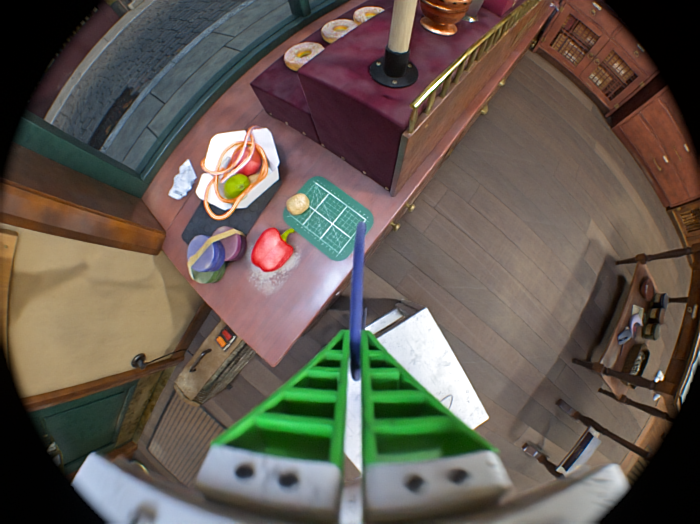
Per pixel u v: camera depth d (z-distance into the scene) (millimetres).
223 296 571
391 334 629
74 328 398
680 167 634
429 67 322
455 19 284
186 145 625
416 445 60
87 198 342
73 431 474
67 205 268
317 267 564
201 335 1123
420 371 615
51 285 292
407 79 316
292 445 60
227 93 636
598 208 1056
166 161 626
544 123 1127
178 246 592
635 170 1052
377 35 335
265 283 567
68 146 294
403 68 301
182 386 801
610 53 684
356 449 600
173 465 1045
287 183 588
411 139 336
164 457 1053
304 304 558
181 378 805
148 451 1067
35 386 252
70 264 334
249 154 499
